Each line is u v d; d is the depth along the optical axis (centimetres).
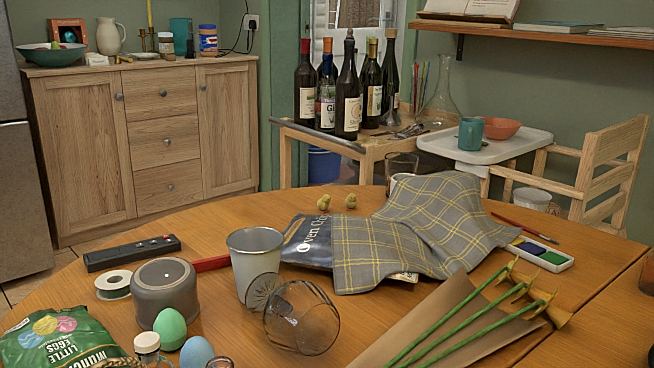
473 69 188.9
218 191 293.6
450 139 159.5
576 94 163.1
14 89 192.3
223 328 72.4
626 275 88.9
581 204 122.3
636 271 90.3
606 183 130.9
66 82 224.0
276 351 68.1
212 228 102.6
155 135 258.4
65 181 236.3
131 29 279.3
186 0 295.2
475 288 80.7
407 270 80.7
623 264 92.6
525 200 140.8
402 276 80.3
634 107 151.4
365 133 170.8
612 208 140.2
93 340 63.7
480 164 138.1
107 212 253.9
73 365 60.2
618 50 151.2
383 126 180.3
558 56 164.7
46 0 248.8
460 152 140.6
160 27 289.5
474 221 93.4
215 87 274.3
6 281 217.7
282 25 280.9
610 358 68.3
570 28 137.8
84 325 66.6
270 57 282.0
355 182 189.5
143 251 89.7
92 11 263.8
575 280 86.9
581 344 70.9
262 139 306.0
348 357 67.3
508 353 68.8
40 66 227.1
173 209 281.0
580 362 67.4
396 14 400.4
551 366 66.5
